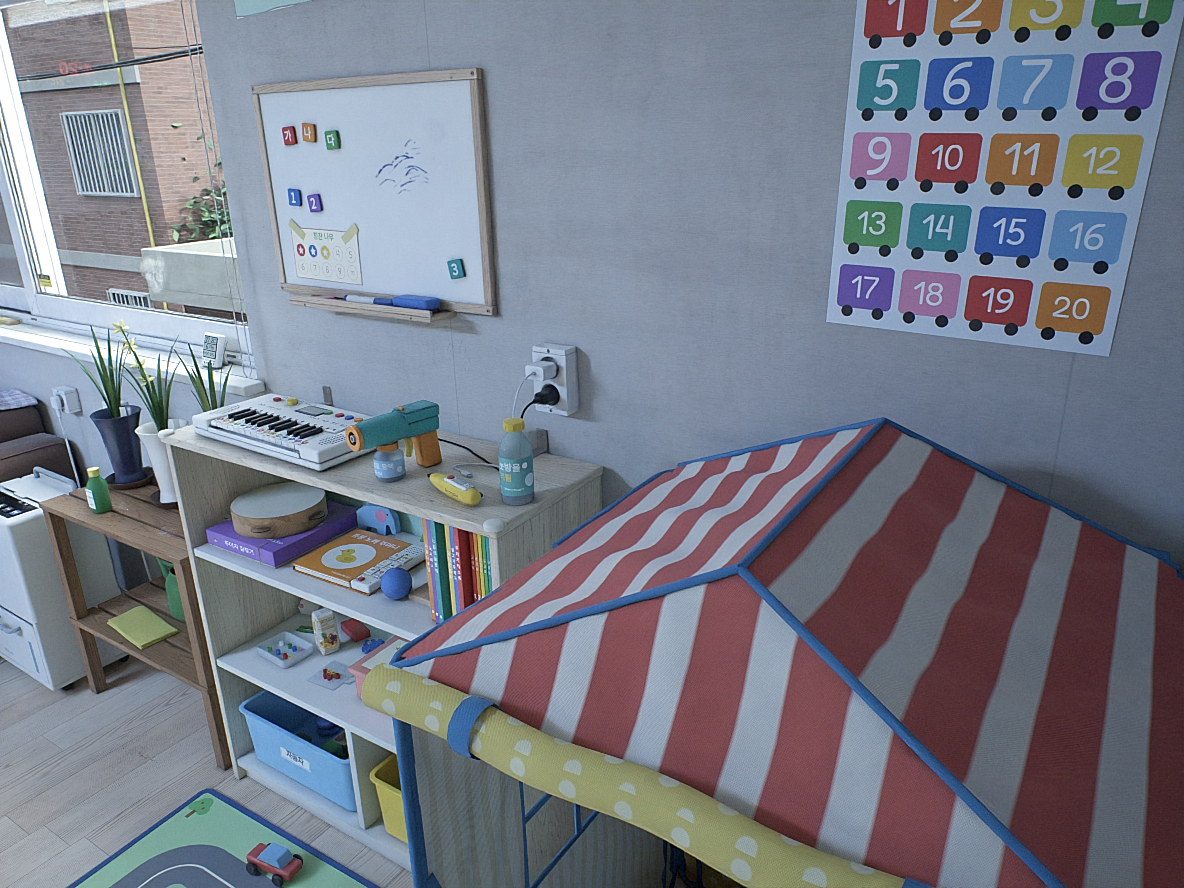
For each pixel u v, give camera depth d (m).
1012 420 1.139
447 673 0.820
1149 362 1.034
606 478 1.547
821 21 1.120
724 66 1.207
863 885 0.567
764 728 0.680
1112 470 1.092
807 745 0.659
